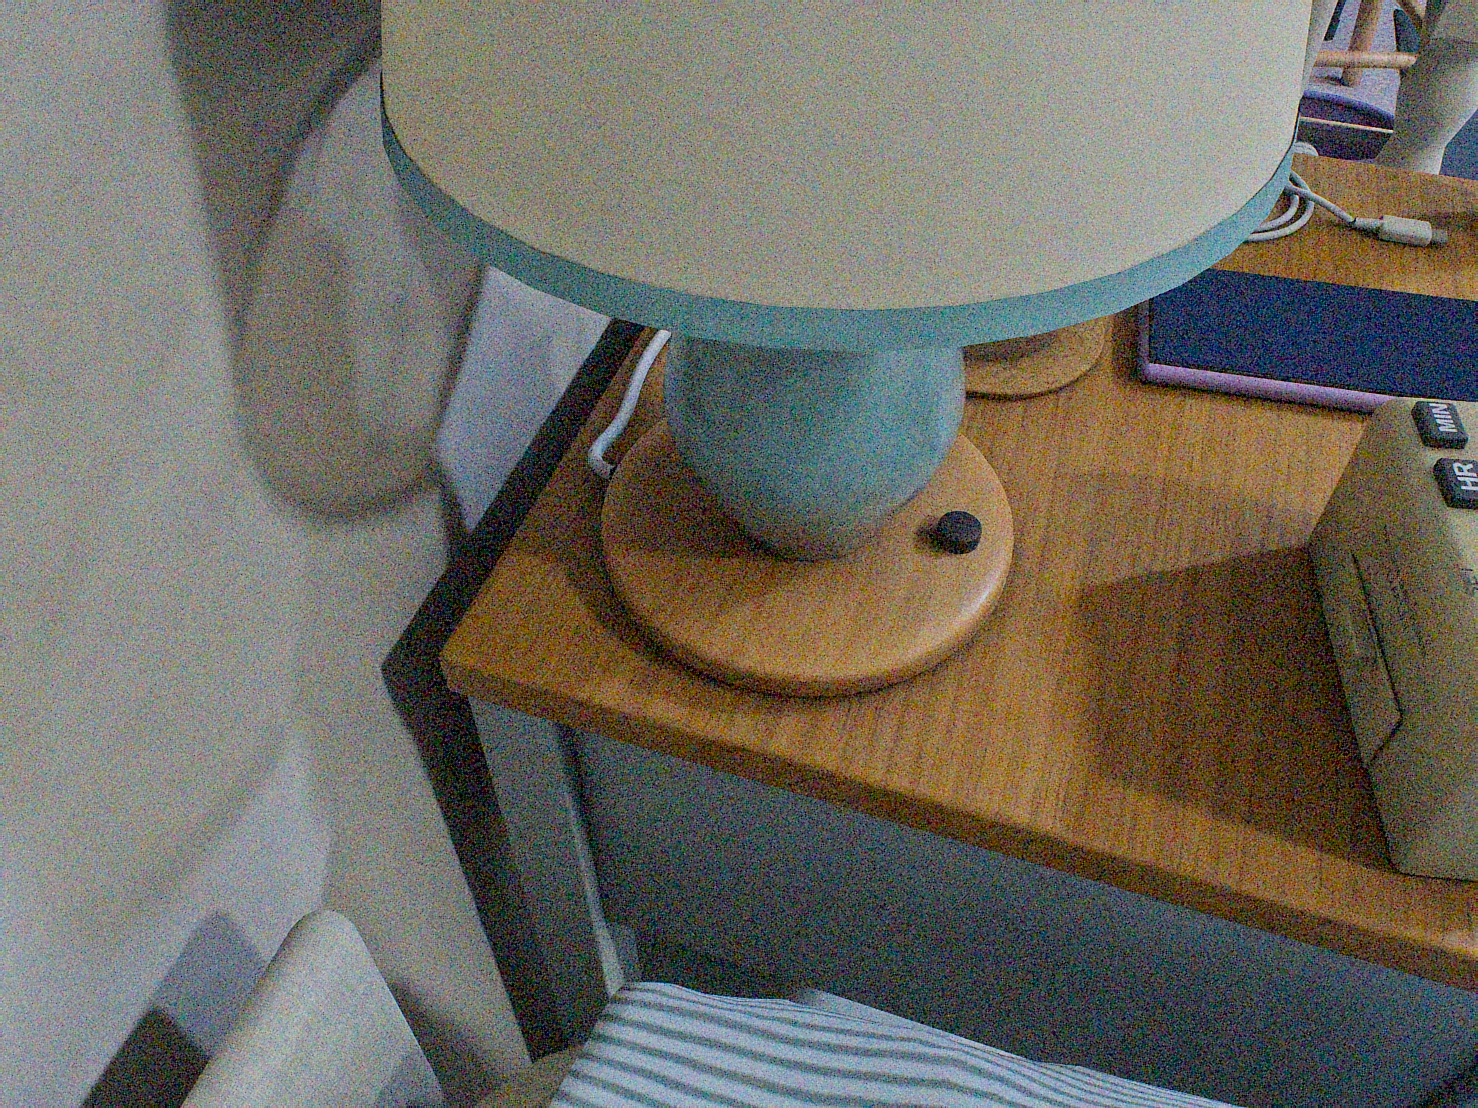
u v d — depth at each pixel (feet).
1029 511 1.368
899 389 1.039
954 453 1.351
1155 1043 1.404
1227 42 0.680
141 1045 1.056
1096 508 1.370
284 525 1.074
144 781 0.974
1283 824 1.101
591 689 1.206
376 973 1.061
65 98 0.745
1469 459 1.109
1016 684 1.207
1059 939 1.306
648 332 1.590
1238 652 1.233
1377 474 1.161
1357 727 1.143
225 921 1.136
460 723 1.546
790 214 0.668
